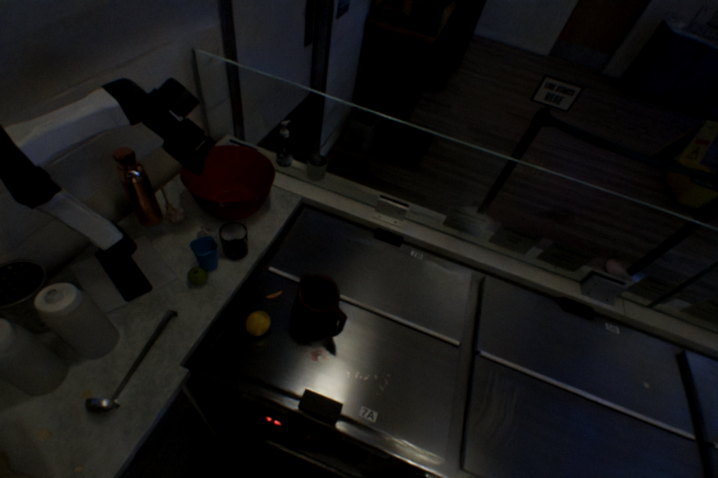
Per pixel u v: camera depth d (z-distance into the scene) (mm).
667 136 4516
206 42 1182
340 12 2181
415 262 1212
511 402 952
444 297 1137
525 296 1200
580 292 1237
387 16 2806
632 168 3799
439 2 2818
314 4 1982
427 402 911
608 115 4612
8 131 604
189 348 879
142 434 750
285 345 941
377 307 1067
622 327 1188
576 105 4643
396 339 1010
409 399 907
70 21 761
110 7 834
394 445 858
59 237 934
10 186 610
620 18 5135
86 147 912
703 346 1187
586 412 972
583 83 5219
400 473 951
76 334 855
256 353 914
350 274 1130
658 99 5222
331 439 912
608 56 5501
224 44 1265
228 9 1213
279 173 1364
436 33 2732
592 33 5368
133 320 900
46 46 734
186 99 769
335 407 853
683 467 919
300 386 880
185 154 854
